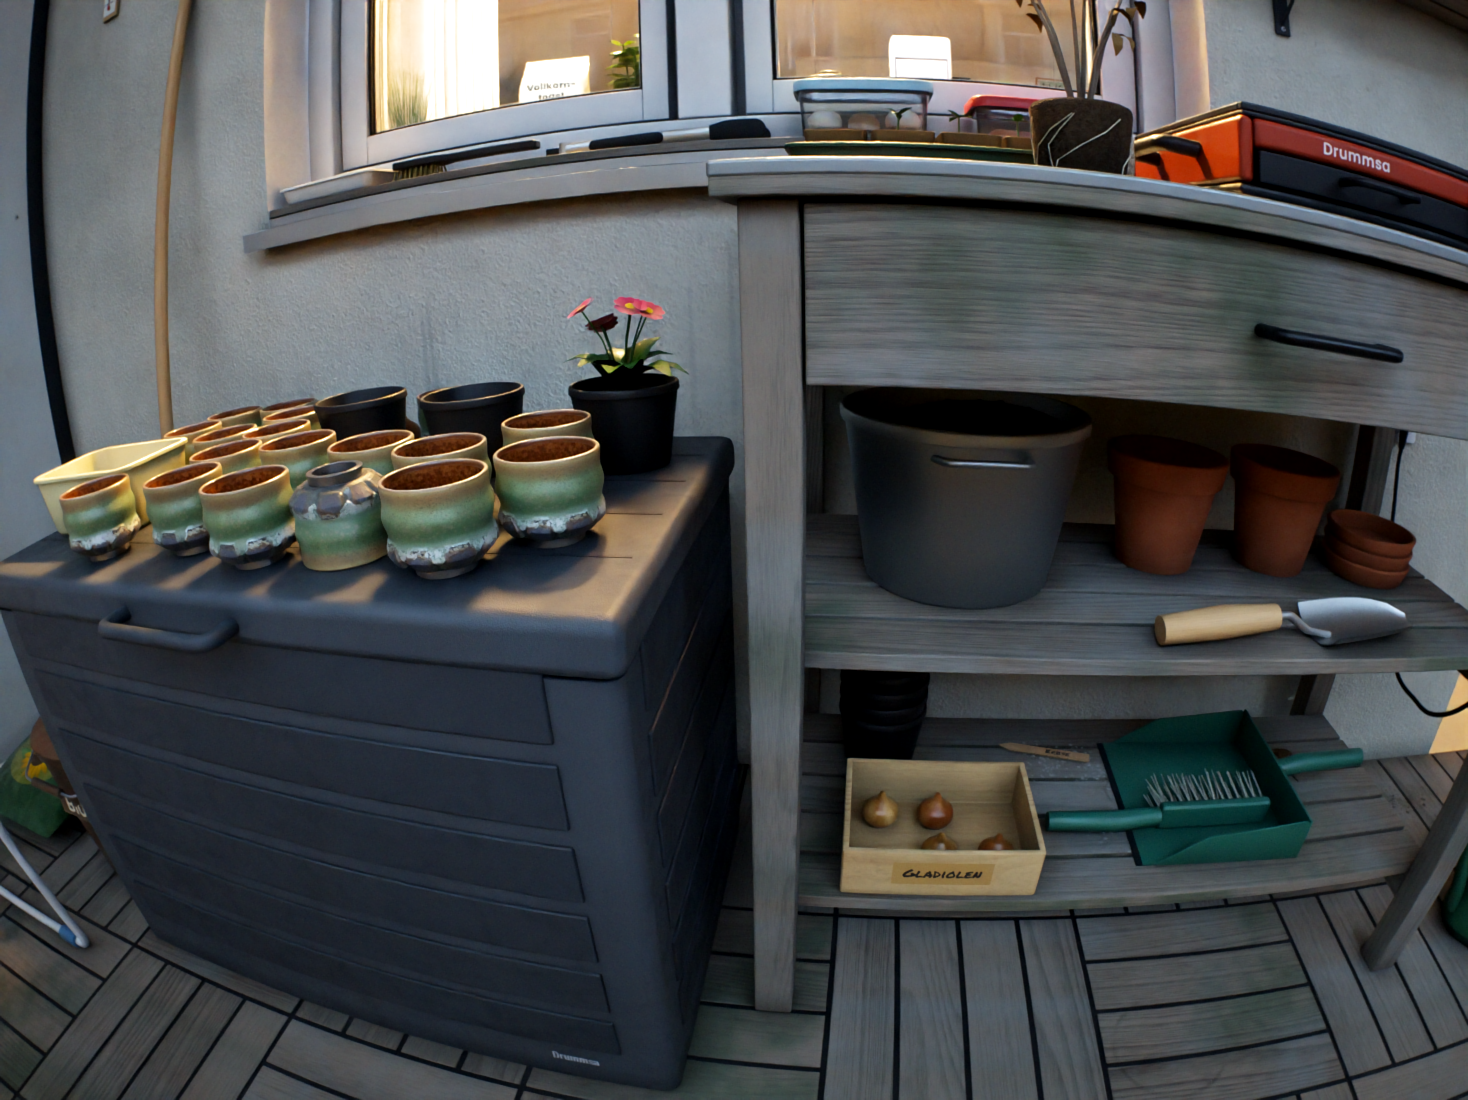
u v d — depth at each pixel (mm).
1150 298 432
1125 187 396
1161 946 766
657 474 707
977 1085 638
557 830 519
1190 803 739
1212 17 663
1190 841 728
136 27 827
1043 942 805
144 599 501
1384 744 995
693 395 969
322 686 502
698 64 896
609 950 566
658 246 901
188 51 844
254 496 498
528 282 941
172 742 569
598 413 681
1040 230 429
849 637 637
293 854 595
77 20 820
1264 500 686
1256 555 716
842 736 977
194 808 602
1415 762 972
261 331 1019
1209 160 502
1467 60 564
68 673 576
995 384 472
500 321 966
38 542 625
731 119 846
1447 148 635
